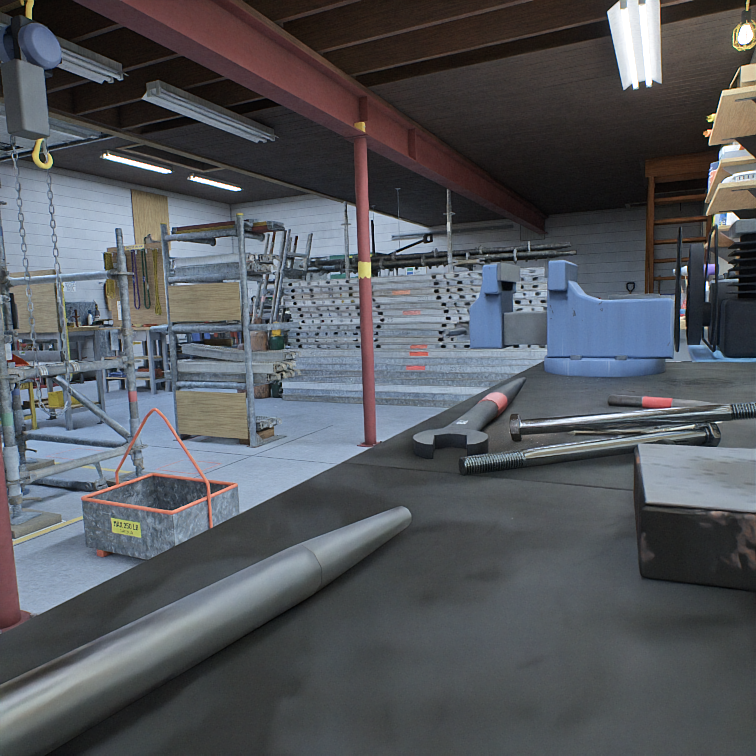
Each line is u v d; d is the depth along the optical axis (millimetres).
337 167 6188
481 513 298
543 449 376
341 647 184
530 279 5569
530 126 4971
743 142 2848
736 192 2401
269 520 298
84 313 9631
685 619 194
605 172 6852
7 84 1855
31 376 2871
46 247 9051
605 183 7491
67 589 2169
